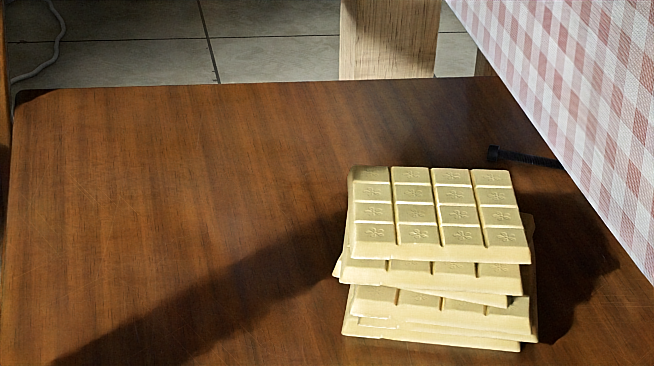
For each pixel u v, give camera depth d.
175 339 0.664
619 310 0.704
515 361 0.659
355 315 0.659
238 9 2.354
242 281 0.713
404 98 0.929
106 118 0.882
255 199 0.793
